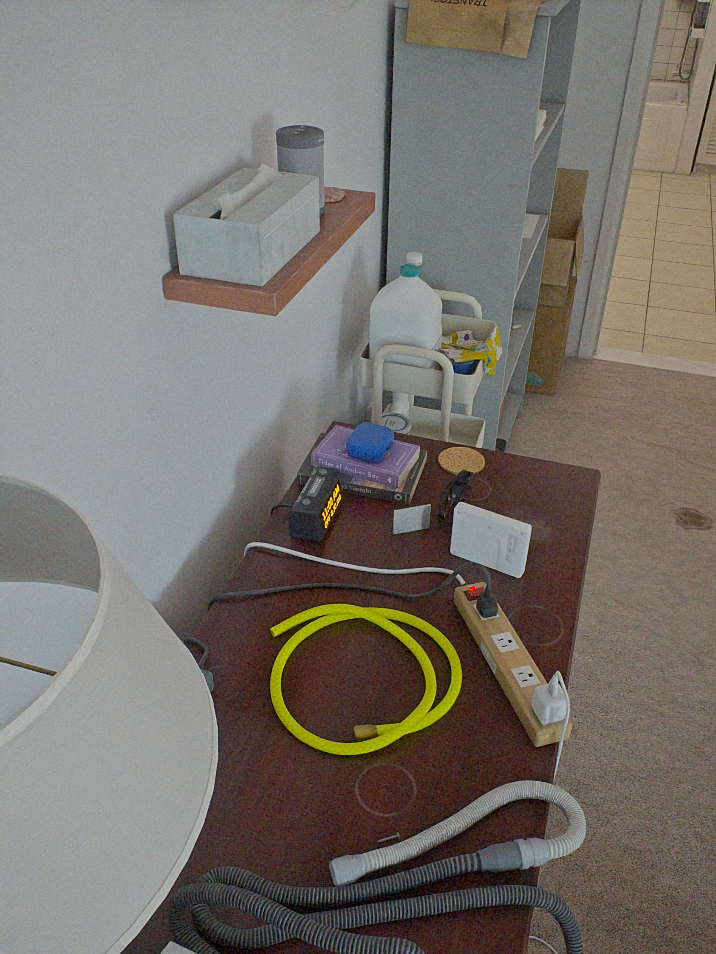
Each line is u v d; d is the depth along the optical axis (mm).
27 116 855
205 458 1421
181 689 591
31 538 692
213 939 892
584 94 2970
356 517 1492
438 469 1613
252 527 1698
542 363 3193
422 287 1863
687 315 3862
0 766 437
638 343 3629
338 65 1664
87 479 1088
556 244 2927
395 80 1949
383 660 1224
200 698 625
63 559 711
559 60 2447
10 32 811
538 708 1091
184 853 547
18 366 916
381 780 1064
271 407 1671
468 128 1958
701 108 5392
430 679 1173
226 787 1053
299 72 1488
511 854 955
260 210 1139
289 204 1180
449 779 1066
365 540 1441
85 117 944
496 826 1015
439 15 1825
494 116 1926
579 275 3334
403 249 2174
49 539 685
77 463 1059
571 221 3176
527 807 1036
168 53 1079
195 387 1334
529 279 2841
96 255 1013
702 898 1676
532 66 1845
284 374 1706
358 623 1284
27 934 459
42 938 465
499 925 920
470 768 1080
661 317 3842
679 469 2872
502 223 2057
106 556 553
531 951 1590
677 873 1717
